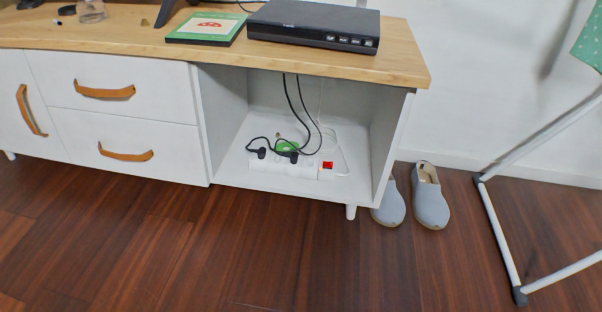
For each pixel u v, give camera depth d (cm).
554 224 98.7
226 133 92.9
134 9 81.1
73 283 74.0
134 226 89.4
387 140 76.4
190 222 92.0
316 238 90.5
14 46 65.7
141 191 100.0
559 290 79.6
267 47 63.4
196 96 71.1
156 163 84.1
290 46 64.6
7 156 105.4
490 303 76.9
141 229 88.8
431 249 89.6
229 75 88.2
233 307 73.6
